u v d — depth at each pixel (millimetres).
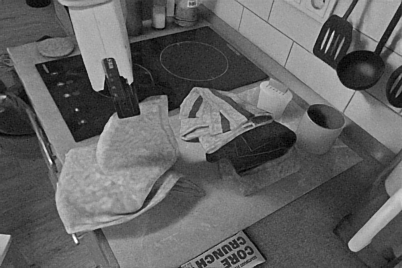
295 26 807
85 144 659
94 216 544
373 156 721
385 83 667
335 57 743
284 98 714
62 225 1505
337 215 607
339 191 646
